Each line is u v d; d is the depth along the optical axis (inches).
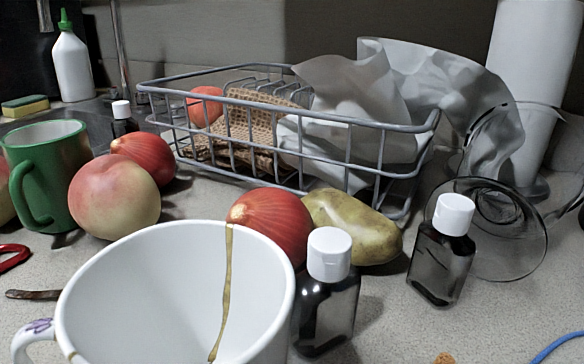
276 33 24.73
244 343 7.29
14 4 25.34
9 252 10.61
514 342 8.04
